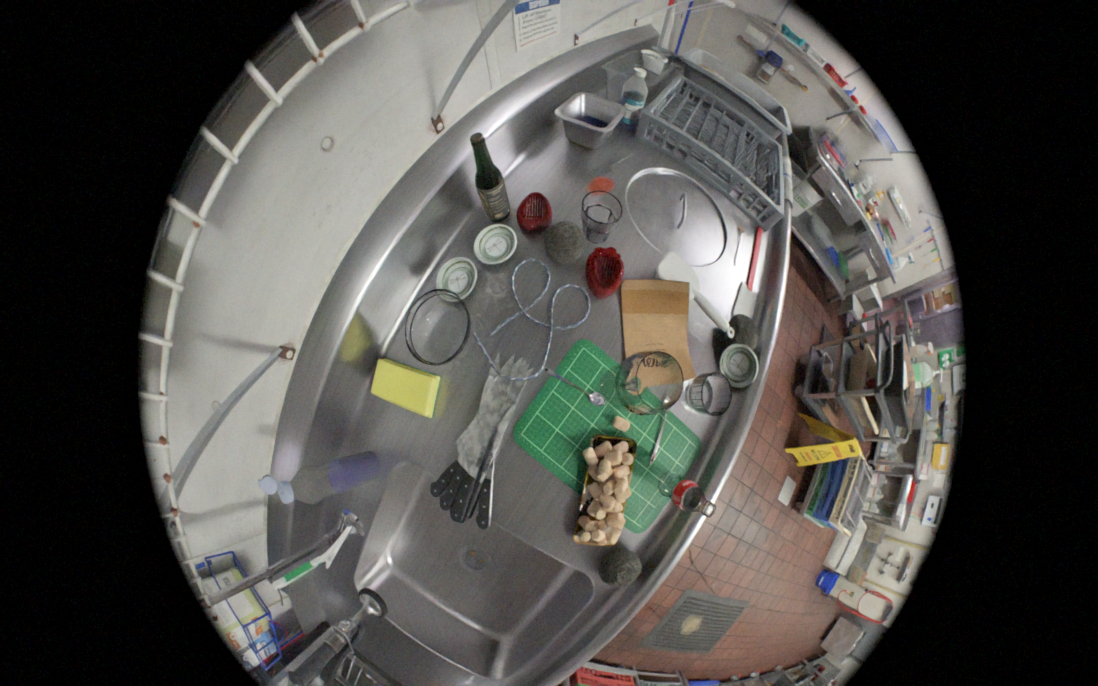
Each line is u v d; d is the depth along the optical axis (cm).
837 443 86.9
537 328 53.1
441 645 47.5
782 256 49.3
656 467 49.8
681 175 58.6
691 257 55.9
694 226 56.6
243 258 15.1
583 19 33.9
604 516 43.6
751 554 124.0
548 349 52.2
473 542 68.7
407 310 53.5
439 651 44.8
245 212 12.1
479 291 54.1
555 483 49.9
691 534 41.9
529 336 53.0
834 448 90.7
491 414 48.6
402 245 42.3
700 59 55.3
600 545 46.5
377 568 58.7
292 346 31.7
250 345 21.5
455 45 22.5
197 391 10.6
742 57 62.0
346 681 35.5
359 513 48.5
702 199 58.1
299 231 23.5
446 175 41.5
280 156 12.9
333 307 36.1
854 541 102.0
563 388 51.6
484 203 48.5
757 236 55.2
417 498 69.5
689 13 48.9
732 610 117.4
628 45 50.6
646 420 50.9
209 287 10.2
